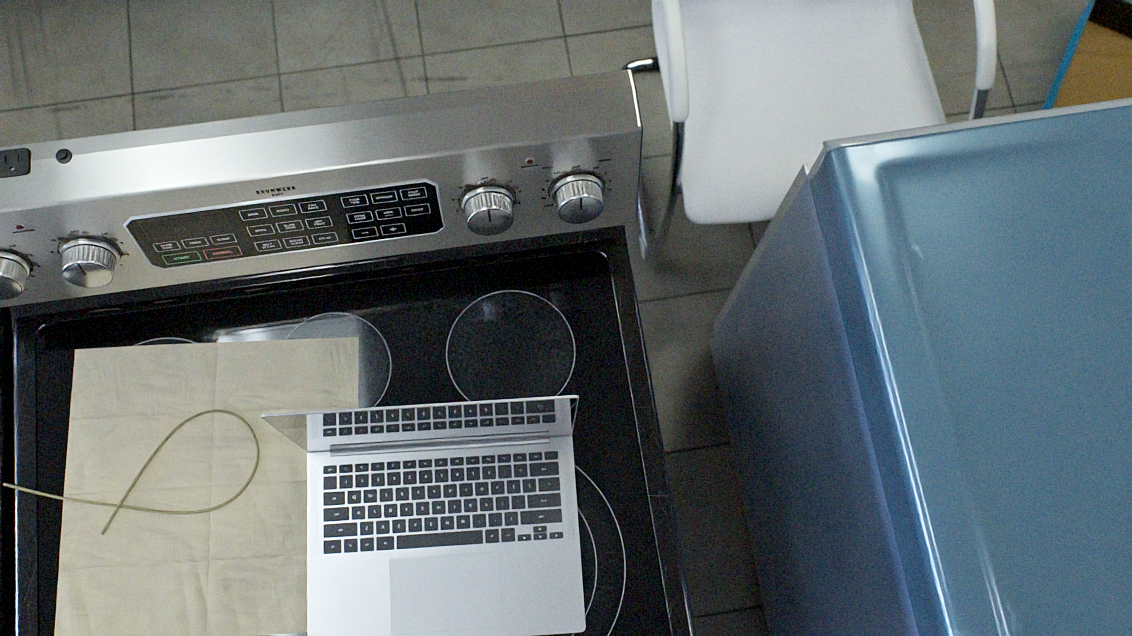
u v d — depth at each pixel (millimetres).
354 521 1193
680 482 2135
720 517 2117
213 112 2344
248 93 2358
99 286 1107
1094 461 1170
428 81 2375
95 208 1045
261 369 1250
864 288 1222
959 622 1114
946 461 1160
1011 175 1264
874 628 1366
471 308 1276
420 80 2375
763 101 1891
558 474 1214
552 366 1258
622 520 1209
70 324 1261
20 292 1097
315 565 1179
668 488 1221
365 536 1189
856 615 1437
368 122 1056
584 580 1190
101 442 1222
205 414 1233
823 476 1495
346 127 1054
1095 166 1269
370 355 1258
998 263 1233
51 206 1033
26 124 2328
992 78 1740
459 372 1254
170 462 1217
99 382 1242
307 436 1119
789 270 1512
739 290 1845
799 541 1686
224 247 1130
